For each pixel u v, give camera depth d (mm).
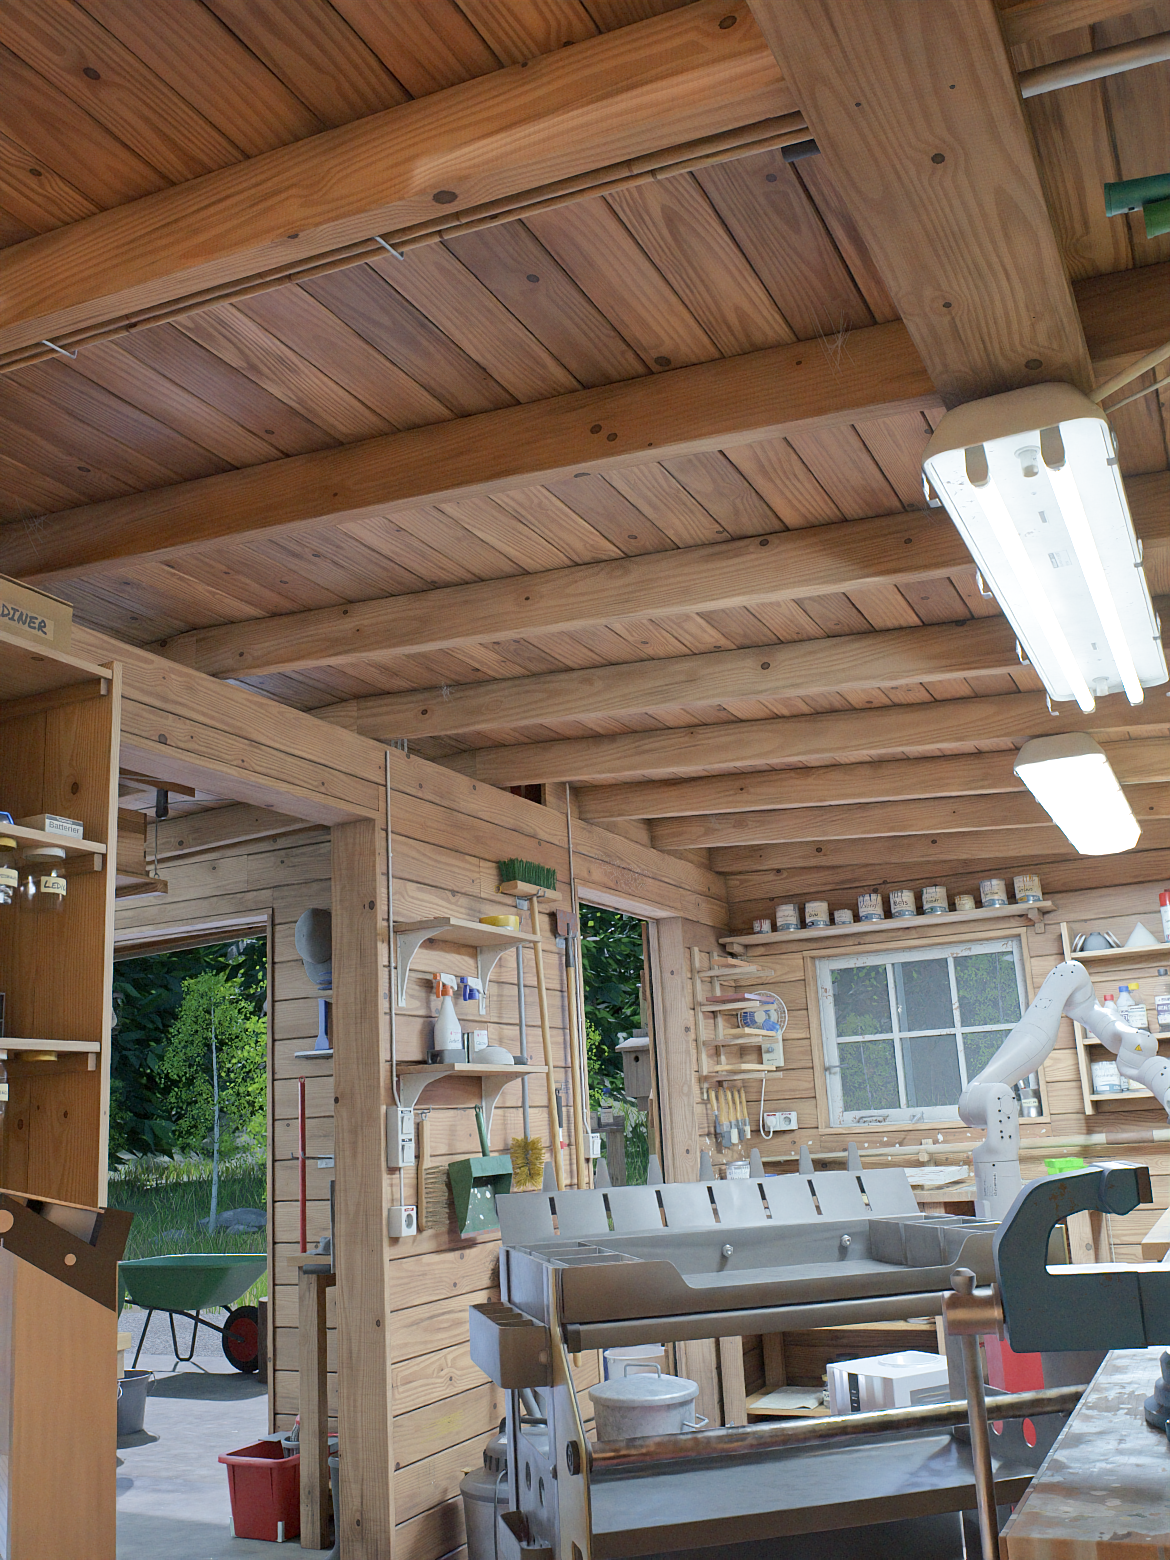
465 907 4069
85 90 1461
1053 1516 700
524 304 1869
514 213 1485
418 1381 3476
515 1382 1541
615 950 26819
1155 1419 873
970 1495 1576
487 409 2169
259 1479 4119
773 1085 5894
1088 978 3080
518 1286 1747
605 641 3315
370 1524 3288
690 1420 3964
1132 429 2186
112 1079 23021
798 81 1212
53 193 1638
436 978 3767
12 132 1529
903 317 1590
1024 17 1177
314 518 2297
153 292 1630
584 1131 4535
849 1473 1768
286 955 4962
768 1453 1873
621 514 2566
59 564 2554
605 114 1346
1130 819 4300
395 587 2970
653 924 5631
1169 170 1558
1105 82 1423
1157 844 5286
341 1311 3443
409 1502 3359
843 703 3818
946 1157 5513
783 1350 5627
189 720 3099
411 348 1988
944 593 2946
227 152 1562
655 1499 1699
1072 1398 1543
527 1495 1683
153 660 3017
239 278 1626
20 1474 847
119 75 1438
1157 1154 5169
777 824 5306
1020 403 1709
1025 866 5609
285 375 2070
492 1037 4089
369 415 2194
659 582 2726
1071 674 2534
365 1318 3408
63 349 1783
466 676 3625
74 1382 876
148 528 2465
